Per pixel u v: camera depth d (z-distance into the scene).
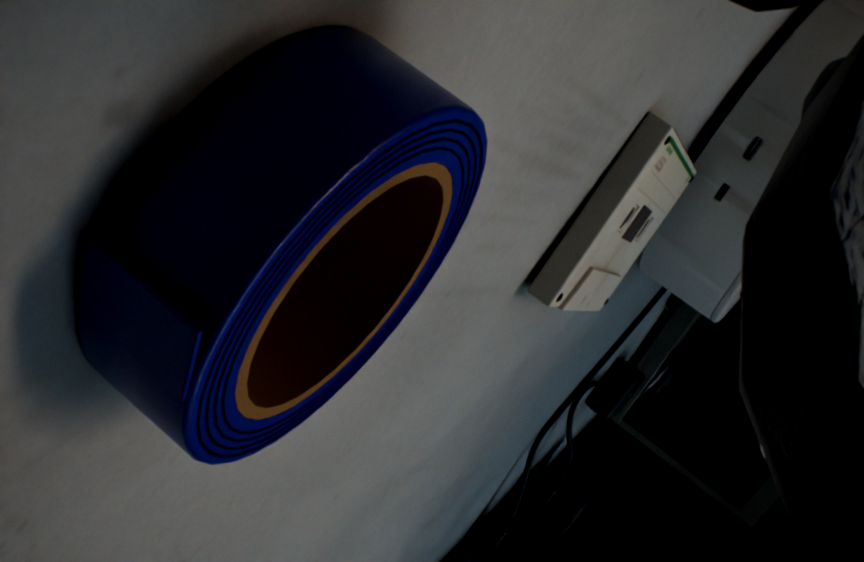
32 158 0.102
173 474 0.186
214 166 0.115
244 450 0.145
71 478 0.154
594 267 0.340
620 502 1.025
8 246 0.108
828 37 0.398
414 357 0.270
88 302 0.122
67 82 0.099
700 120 0.389
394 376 0.266
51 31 0.094
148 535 0.195
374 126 0.118
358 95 0.121
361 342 0.157
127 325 0.119
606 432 0.884
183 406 0.121
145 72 0.108
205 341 0.115
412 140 0.123
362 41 0.132
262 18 0.119
